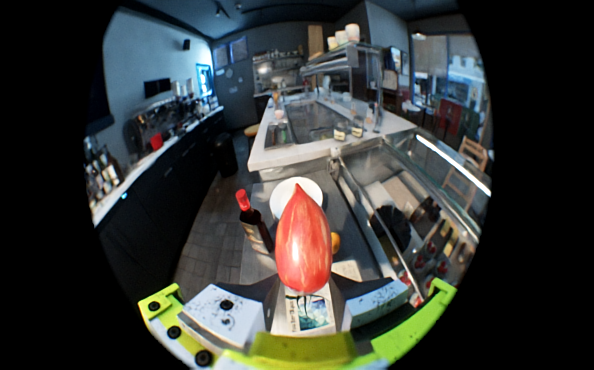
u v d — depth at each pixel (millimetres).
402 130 511
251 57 3312
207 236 1038
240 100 3751
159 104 948
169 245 638
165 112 1047
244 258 252
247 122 4039
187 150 1284
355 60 415
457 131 818
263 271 225
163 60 1164
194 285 550
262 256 259
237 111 3864
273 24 2995
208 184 1813
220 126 2435
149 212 523
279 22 2977
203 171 1635
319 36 1747
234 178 1933
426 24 982
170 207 821
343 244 253
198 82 2460
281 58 3381
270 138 640
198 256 812
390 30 1733
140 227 375
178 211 930
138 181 469
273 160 482
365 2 1517
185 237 961
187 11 1071
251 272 221
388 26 1697
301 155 488
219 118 2410
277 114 925
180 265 657
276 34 3133
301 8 2274
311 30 1687
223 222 1221
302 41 3286
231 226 1182
